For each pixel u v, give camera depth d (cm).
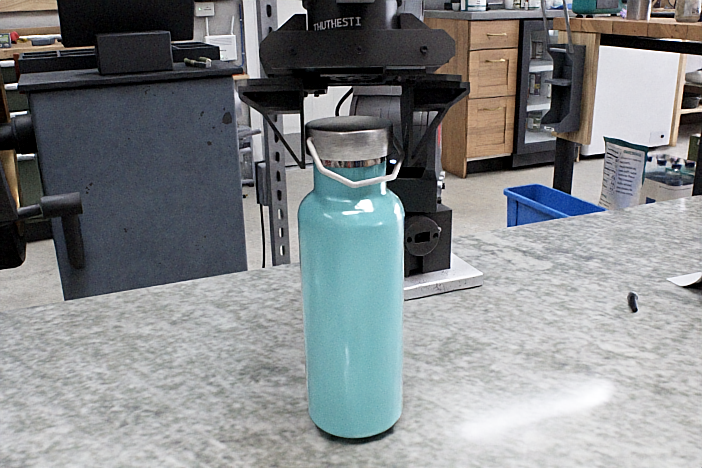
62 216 152.7
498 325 63.3
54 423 50.0
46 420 50.3
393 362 45.9
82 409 51.7
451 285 70.2
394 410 47.3
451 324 63.7
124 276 180.3
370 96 66.0
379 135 40.9
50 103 160.3
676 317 63.8
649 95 429.4
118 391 54.0
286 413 50.8
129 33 164.7
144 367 57.5
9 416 50.9
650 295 68.5
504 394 52.5
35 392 54.0
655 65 423.9
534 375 55.0
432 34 38.9
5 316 67.1
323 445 47.1
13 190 199.9
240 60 379.8
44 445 47.5
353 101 65.1
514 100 388.9
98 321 65.8
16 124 176.6
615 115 422.9
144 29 172.2
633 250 80.3
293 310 67.3
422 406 51.3
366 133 40.3
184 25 175.5
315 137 41.1
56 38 331.1
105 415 50.9
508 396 52.3
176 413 51.0
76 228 154.6
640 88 424.6
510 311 66.0
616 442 46.5
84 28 166.0
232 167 183.2
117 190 172.8
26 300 247.6
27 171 292.9
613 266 75.9
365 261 42.2
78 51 202.8
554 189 230.0
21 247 176.2
